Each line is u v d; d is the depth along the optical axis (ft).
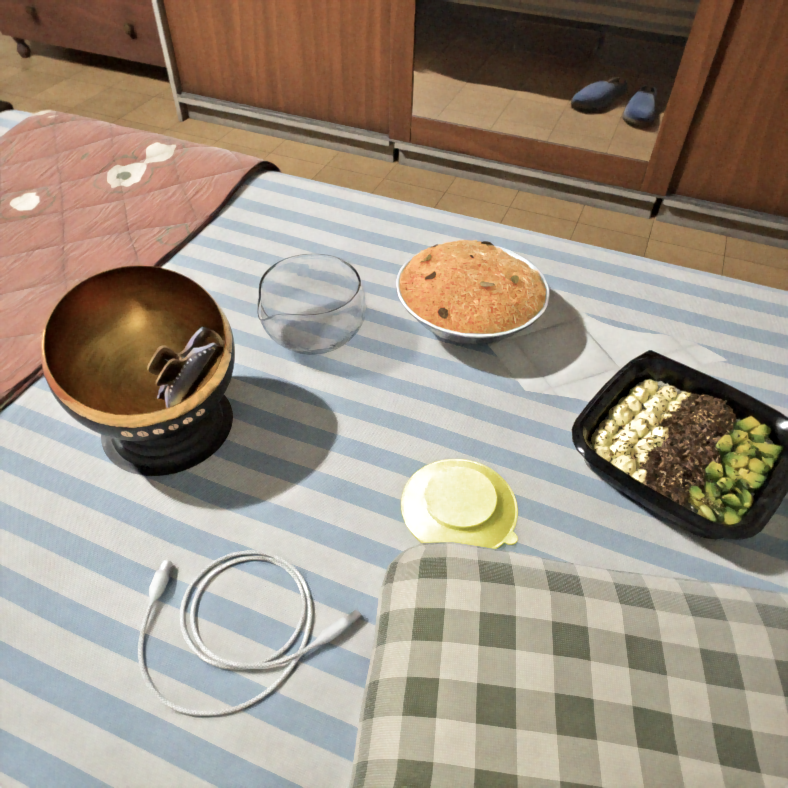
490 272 2.453
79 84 8.116
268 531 1.970
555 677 1.367
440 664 1.406
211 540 1.946
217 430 2.211
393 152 6.806
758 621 1.494
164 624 1.769
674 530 1.996
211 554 1.915
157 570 1.877
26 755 1.547
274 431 2.237
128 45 7.756
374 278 2.830
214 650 1.724
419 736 1.318
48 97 7.845
